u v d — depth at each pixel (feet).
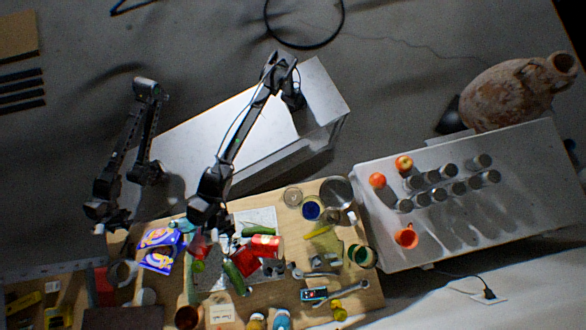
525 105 5.414
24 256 7.167
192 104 7.849
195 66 8.049
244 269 3.965
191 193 4.862
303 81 5.209
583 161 7.496
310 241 4.312
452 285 4.348
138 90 3.820
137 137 7.694
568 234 5.533
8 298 3.890
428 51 8.081
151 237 4.058
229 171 2.858
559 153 4.691
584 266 3.778
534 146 4.715
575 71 4.773
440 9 8.313
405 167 4.447
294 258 4.270
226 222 3.063
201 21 8.298
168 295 4.190
